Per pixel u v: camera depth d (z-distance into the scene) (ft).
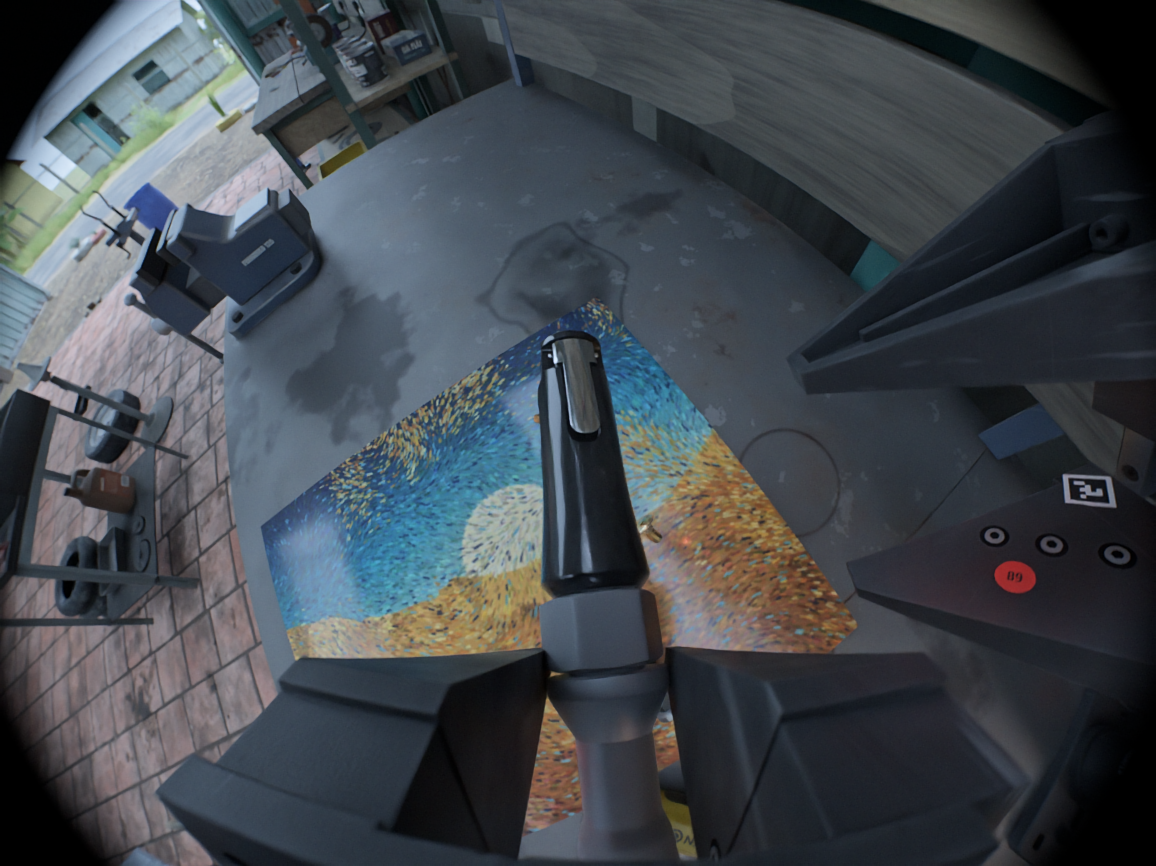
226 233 1.217
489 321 1.206
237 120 14.404
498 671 0.205
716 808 0.166
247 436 1.237
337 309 1.381
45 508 5.723
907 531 0.790
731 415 0.974
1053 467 0.939
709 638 0.787
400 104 8.729
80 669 3.945
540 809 0.692
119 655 3.933
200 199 10.058
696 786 0.214
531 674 0.296
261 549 1.053
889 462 0.857
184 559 4.341
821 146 0.790
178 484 4.885
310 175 7.953
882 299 0.209
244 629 3.811
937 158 0.558
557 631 0.355
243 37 6.661
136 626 4.071
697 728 0.228
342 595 0.947
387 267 1.414
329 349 1.304
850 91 0.622
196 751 3.273
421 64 2.490
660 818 0.269
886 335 0.193
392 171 1.750
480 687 0.172
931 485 0.814
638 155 1.442
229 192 9.305
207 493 4.684
